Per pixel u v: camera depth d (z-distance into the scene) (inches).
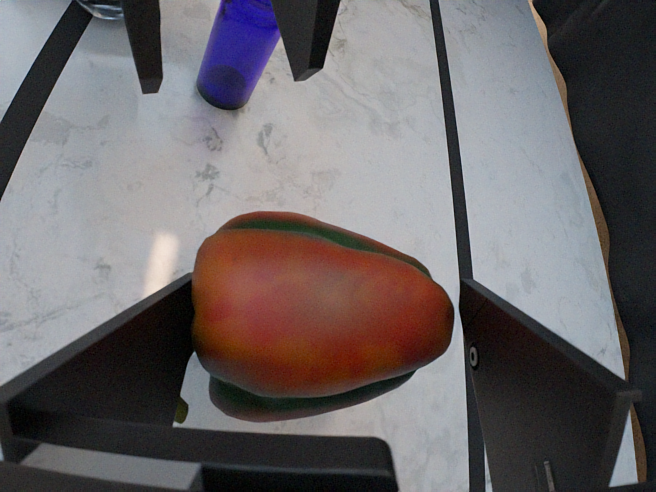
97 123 7.55
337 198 10.04
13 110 6.74
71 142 7.16
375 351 4.09
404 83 13.27
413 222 11.14
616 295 16.06
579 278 15.01
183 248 7.65
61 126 7.15
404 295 4.33
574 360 2.39
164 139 8.20
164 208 7.72
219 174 8.59
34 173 6.64
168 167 8.04
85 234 6.79
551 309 13.27
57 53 7.53
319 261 4.23
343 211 9.99
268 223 5.01
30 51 7.24
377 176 11.03
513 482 3.05
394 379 5.04
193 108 8.80
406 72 13.57
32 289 6.06
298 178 9.63
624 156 17.28
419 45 14.70
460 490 8.93
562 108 20.24
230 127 9.14
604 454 2.00
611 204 17.99
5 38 7.03
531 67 19.97
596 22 19.66
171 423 3.79
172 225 7.69
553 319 13.14
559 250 14.86
